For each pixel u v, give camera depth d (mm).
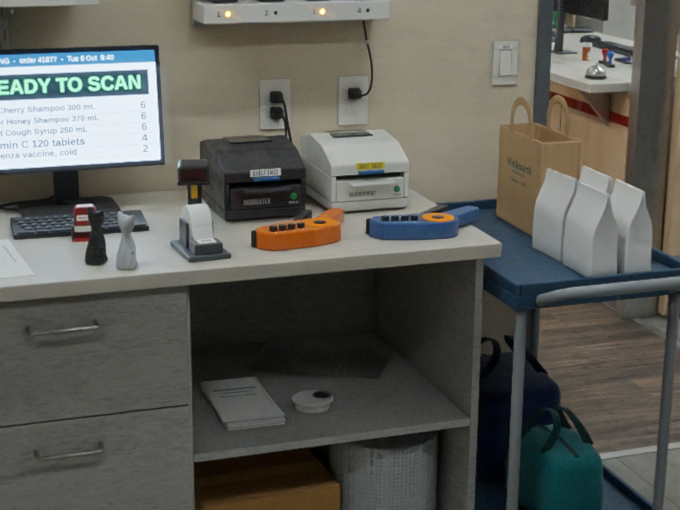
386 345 3473
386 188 3115
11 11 2862
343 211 2999
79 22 3140
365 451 3067
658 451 3112
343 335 3544
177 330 2713
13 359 2618
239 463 3216
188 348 2752
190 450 2815
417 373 3283
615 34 9398
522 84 3556
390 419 3008
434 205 3187
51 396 2663
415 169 3520
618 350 4917
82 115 3043
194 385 3194
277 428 2955
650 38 4956
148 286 2642
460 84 3498
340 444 3108
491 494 3330
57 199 3109
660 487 3131
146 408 2736
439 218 2911
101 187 3261
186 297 2722
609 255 2962
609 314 5313
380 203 3120
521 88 3558
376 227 2890
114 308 2657
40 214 3025
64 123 3033
